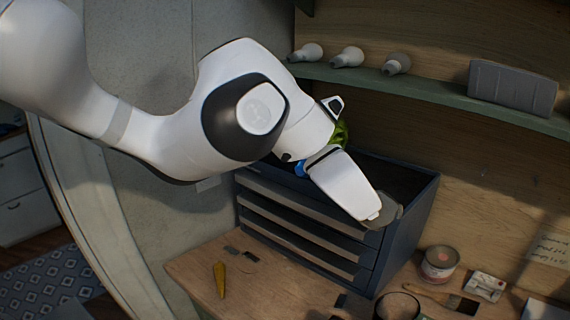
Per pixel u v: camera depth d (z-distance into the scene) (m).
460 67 0.578
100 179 0.563
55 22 0.158
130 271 0.698
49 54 0.163
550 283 0.541
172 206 0.772
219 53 0.314
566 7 0.340
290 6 0.822
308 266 0.771
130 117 0.317
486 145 0.602
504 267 0.644
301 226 0.680
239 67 0.314
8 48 0.130
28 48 0.144
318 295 0.687
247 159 0.291
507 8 0.442
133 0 0.495
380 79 0.566
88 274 1.591
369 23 0.678
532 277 0.583
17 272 1.399
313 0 0.744
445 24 0.557
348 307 0.646
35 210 1.783
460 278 0.700
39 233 1.874
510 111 0.401
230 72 0.306
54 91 0.192
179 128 0.293
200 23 0.642
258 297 0.678
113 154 0.601
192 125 0.277
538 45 0.431
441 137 0.674
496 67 0.410
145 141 0.331
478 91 0.452
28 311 1.118
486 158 0.611
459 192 0.687
